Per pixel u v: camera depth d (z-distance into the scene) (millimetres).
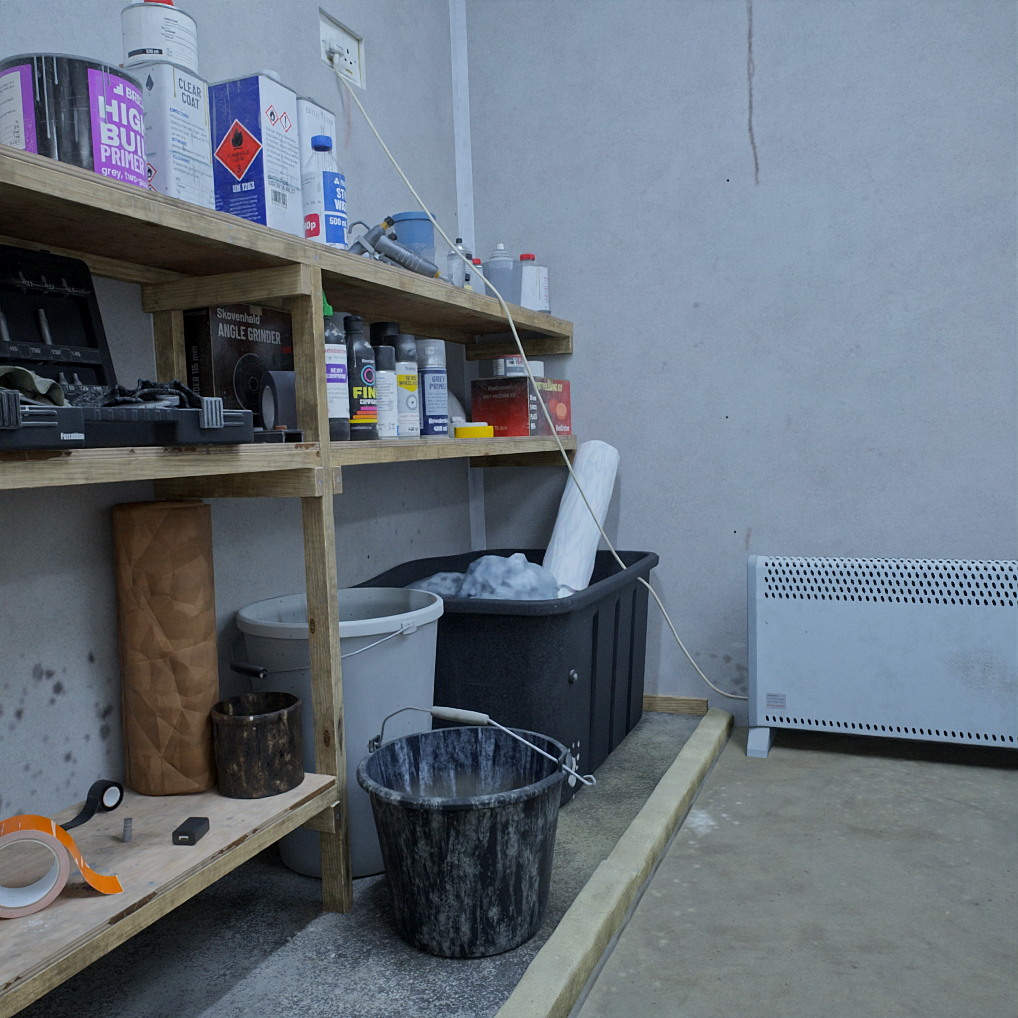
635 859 1586
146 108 1307
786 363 2299
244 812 1328
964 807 1859
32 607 1319
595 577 2506
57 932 1012
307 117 1600
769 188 2280
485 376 2632
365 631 1517
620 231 2439
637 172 2408
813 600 2169
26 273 1255
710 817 1856
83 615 1401
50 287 1271
